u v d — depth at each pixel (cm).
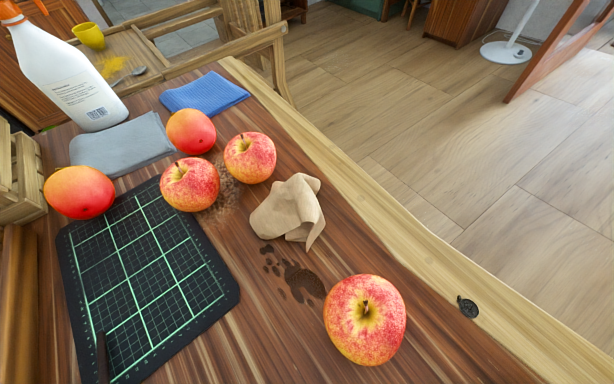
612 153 125.8
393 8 233.9
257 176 35.4
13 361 25.9
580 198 113.5
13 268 31.4
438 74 177.5
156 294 30.7
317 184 35.4
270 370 25.5
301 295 29.4
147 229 36.2
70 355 28.1
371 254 31.4
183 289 30.7
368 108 162.8
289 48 219.1
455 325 26.2
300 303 28.9
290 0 245.4
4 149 40.0
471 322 26.3
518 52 175.3
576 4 111.3
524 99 154.3
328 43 218.0
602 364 23.6
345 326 21.4
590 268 96.7
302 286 29.9
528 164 126.5
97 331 28.9
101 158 44.5
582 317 88.0
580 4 110.4
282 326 27.7
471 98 159.5
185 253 33.5
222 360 26.4
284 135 45.4
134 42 77.9
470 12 172.0
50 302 31.7
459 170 128.3
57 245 36.1
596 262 97.7
